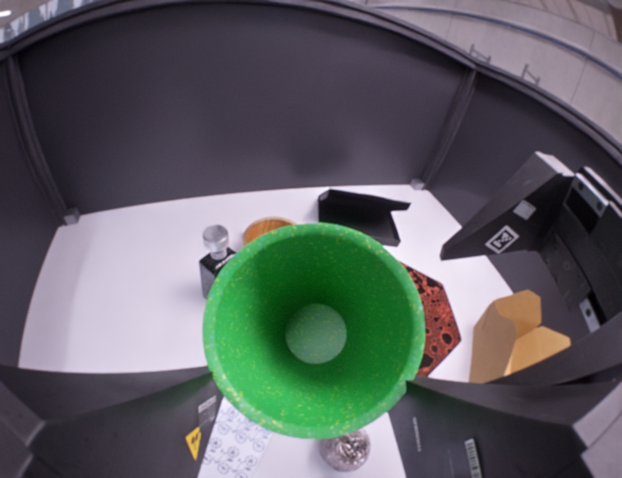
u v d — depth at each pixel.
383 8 3.674
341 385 0.108
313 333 0.174
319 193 0.770
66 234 0.486
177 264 0.503
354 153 0.731
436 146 0.788
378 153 0.757
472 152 0.682
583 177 0.083
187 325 0.413
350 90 0.566
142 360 0.344
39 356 0.264
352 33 0.444
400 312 0.093
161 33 0.324
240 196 0.701
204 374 0.070
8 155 0.252
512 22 1.576
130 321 0.388
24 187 0.328
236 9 0.341
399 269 0.091
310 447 0.299
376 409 0.071
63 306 0.358
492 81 0.522
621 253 0.051
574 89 1.269
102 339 0.345
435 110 0.678
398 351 0.088
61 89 0.294
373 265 0.101
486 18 1.922
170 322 0.409
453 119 0.684
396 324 0.096
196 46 0.377
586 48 0.832
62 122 0.348
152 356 0.355
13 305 0.262
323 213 0.700
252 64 0.450
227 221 0.621
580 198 0.089
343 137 0.675
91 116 0.381
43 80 0.250
